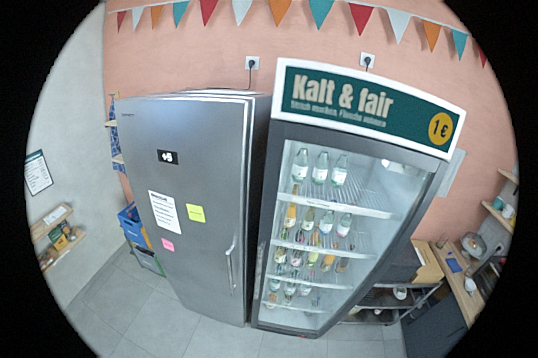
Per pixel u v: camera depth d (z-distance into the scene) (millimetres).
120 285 1392
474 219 1071
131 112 546
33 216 691
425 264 994
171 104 506
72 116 963
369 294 1231
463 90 718
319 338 1282
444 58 677
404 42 718
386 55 788
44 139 745
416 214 531
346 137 476
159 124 547
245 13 782
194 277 975
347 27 767
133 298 1325
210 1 760
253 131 581
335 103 445
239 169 565
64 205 961
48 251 788
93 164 1299
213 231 724
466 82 687
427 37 622
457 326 644
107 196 1528
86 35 793
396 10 603
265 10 801
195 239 780
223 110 489
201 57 995
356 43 801
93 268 1310
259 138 685
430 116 390
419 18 614
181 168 610
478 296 676
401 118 417
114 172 1593
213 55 980
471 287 745
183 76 1072
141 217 817
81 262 1162
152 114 534
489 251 886
